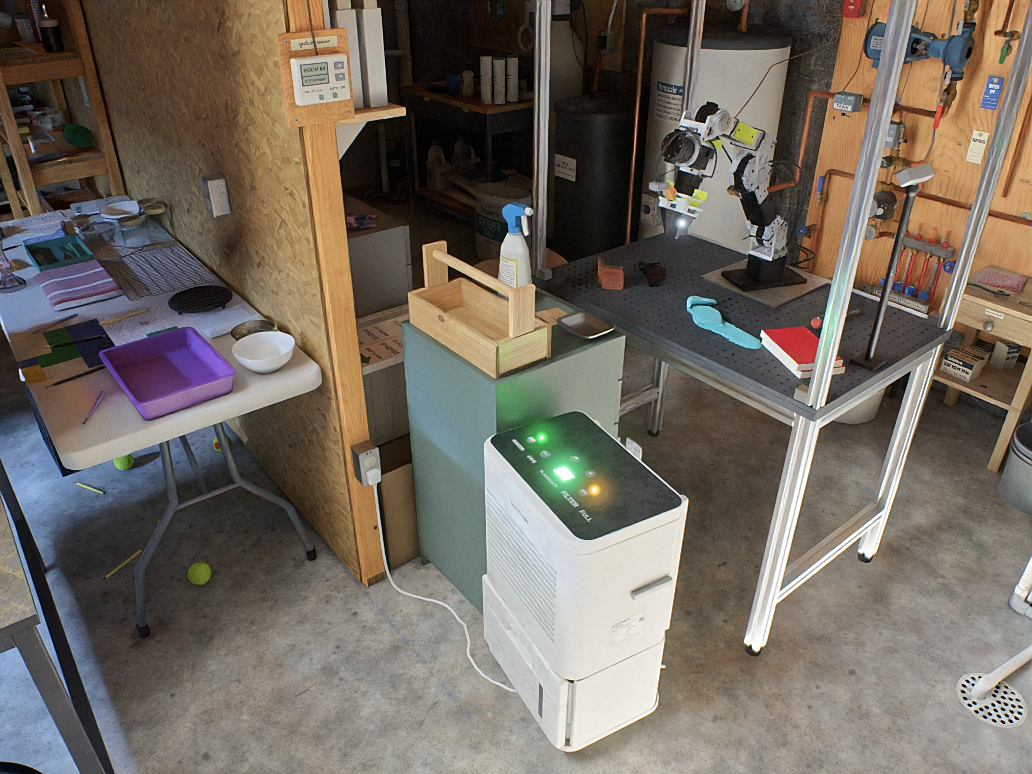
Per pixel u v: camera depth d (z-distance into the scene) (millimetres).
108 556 2415
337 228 1763
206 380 1876
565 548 1469
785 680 2011
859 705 1942
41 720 1905
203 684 2006
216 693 1982
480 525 1979
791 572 2054
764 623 2007
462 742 1864
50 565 2379
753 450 2896
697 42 2294
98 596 2269
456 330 1790
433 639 2137
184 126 2270
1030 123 2632
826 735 1870
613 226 4033
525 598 1700
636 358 3507
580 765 1811
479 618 2202
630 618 1629
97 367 1922
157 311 2219
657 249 2460
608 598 1558
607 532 1468
